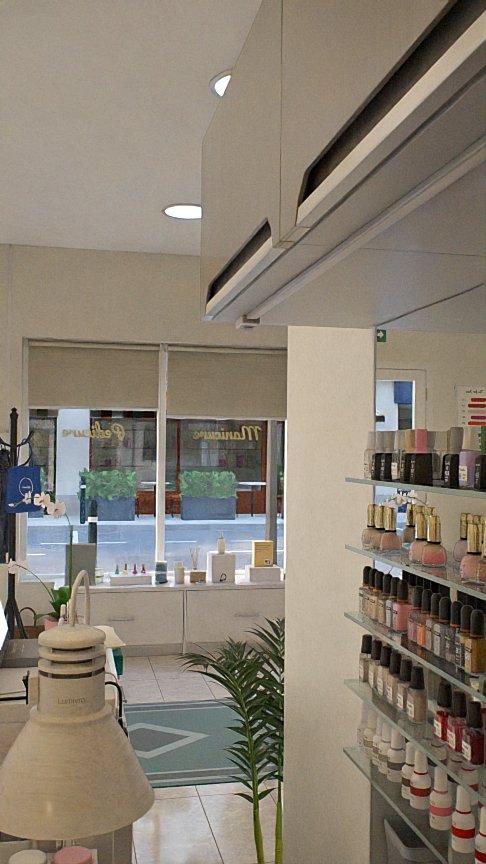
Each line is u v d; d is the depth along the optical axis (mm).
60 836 808
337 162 763
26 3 2721
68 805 821
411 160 647
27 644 1775
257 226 1023
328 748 1768
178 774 3716
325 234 872
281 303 1288
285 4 900
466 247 921
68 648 879
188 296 6243
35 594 5974
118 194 4771
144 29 2884
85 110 3584
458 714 1084
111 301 6121
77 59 3112
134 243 5912
